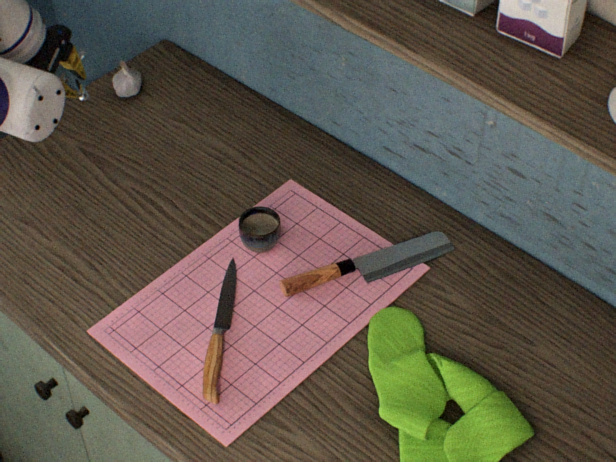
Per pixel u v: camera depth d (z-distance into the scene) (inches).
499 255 69.53
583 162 62.14
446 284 67.85
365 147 75.85
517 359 63.71
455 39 53.70
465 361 63.66
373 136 74.58
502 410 59.36
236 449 59.50
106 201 73.03
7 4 63.06
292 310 66.30
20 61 66.43
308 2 56.43
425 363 62.10
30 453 86.54
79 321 65.80
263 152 76.36
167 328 65.32
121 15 88.89
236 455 59.23
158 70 82.96
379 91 71.59
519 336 64.92
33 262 69.17
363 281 67.90
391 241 70.42
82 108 79.88
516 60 52.55
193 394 61.95
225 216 72.01
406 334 64.69
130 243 70.34
